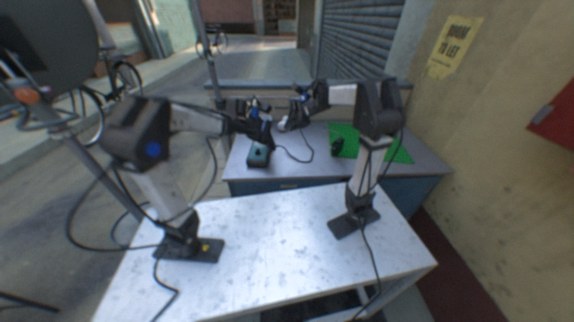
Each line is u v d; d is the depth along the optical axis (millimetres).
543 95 579
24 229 1399
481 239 772
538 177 595
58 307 1040
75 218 1480
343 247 572
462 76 835
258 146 901
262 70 5382
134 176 360
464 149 834
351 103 496
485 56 740
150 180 361
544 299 589
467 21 806
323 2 3585
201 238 575
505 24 672
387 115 408
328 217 655
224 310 446
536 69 594
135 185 1770
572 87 447
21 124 562
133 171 335
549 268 576
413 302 1091
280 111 1189
